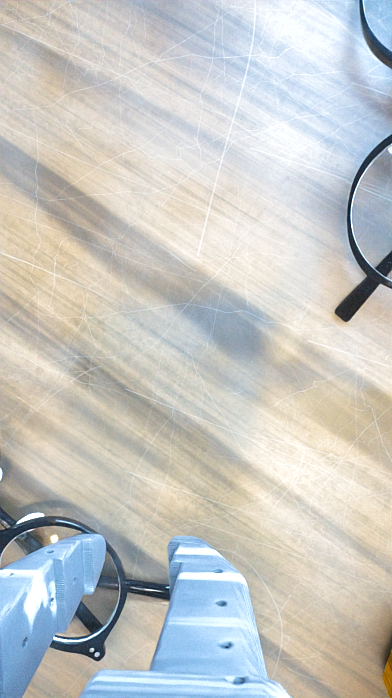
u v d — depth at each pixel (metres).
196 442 0.188
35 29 0.184
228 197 0.181
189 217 0.183
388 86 0.172
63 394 0.193
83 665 0.200
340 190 0.176
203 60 0.178
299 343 0.182
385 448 0.181
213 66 0.178
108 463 0.193
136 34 0.180
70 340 0.191
